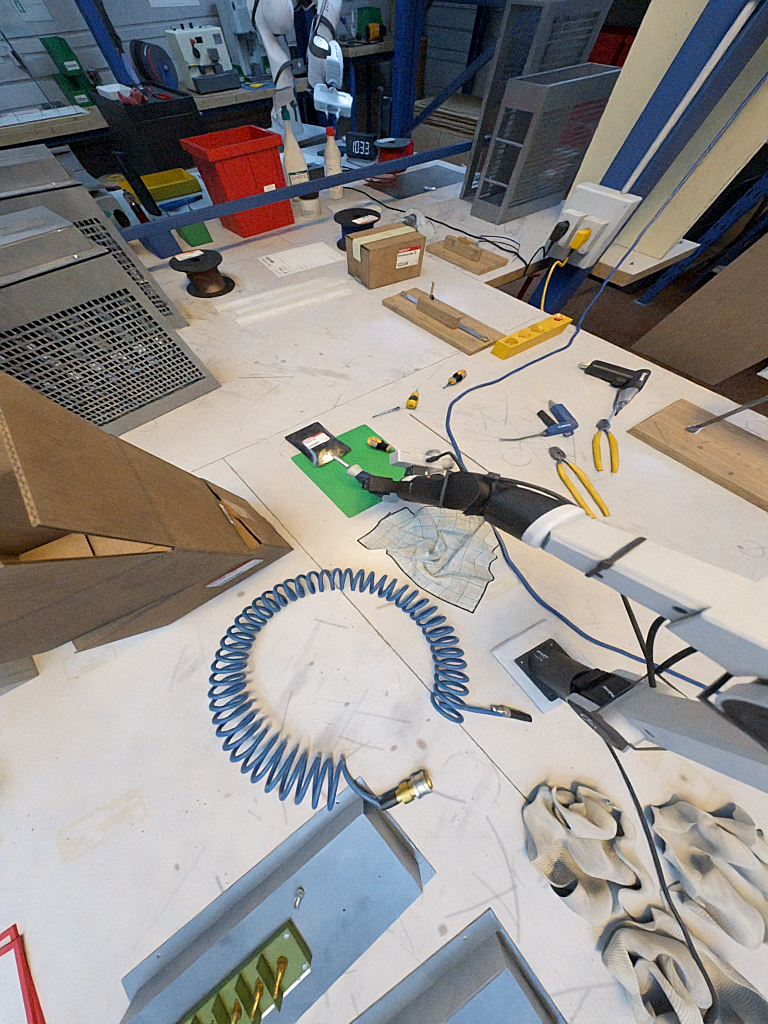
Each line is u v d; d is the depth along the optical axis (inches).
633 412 23.88
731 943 11.78
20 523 11.68
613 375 24.57
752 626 4.35
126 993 11.47
